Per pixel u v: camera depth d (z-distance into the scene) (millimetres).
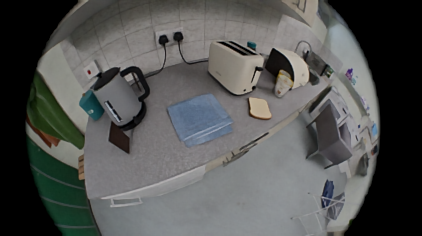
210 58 488
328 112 900
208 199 1021
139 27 340
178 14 366
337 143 627
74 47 162
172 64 633
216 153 360
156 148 363
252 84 457
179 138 381
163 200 993
